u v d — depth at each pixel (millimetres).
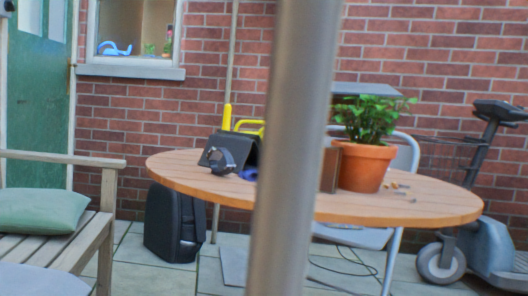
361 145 832
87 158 1602
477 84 2382
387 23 2420
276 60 264
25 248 1222
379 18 2424
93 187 2917
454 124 2435
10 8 1732
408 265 2408
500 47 2333
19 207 1320
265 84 2598
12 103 1980
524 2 2280
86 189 2929
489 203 2464
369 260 2448
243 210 2744
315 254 2492
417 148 1569
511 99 2362
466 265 2130
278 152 266
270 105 270
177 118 2733
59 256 1181
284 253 272
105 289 1659
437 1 2357
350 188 868
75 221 1316
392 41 2430
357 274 2246
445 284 2159
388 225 704
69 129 2829
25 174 2219
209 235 2709
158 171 959
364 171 844
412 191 905
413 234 2568
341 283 2127
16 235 1318
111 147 2848
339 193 851
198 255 2382
